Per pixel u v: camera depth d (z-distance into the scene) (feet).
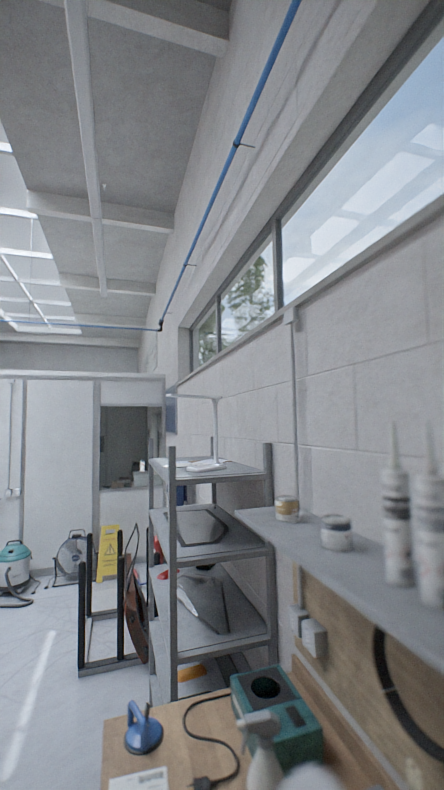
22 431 13.808
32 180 11.518
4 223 14.669
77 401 14.539
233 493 6.492
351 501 3.228
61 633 9.841
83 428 14.528
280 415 4.637
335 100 3.844
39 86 8.344
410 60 3.431
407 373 2.610
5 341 32.946
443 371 2.321
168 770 2.999
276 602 4.731
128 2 6.292
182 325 12.460
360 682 3.023
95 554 13.764
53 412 14.233
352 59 3.412
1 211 13.556
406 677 2.545
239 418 6.192
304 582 3.931
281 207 5.605
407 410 2.609
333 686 3.398
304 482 4.037
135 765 3.049
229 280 8.311
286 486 4.464
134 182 11.698
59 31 7.191
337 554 2.635
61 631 9.937
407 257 2.617
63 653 8.971
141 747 3.139
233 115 6.591
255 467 5.473
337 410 3.438
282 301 5.760
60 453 14.193
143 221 13.091
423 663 2.405
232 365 6.584
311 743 2.972
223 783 2.883
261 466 5.238
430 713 2.349
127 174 11.320
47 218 13.631
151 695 6.394
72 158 10.603
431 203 2.341
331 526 2.705
